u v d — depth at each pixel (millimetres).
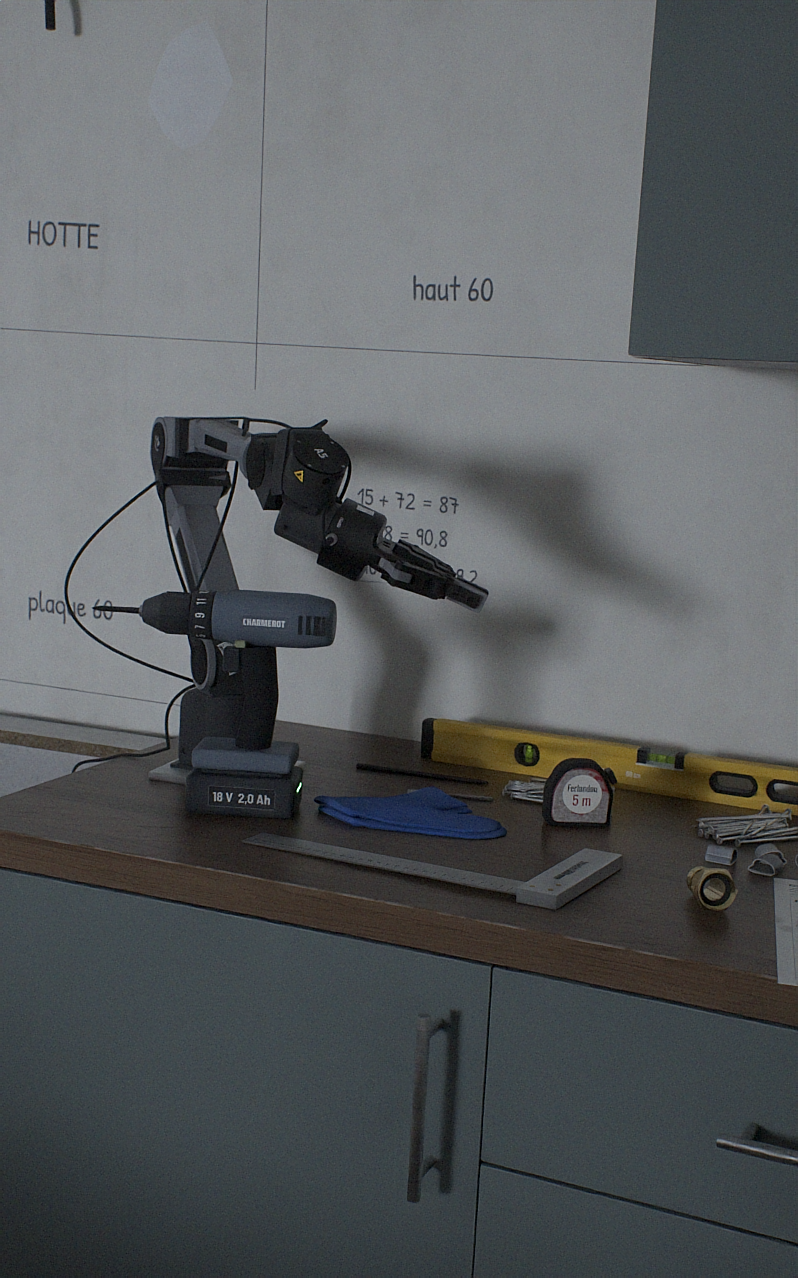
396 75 2027
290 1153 1551
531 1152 1452
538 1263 1464
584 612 2023
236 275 2149
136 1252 1637
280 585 2185
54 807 1728
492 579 2065
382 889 1513
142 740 2213
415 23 2009
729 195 1544
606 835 1736
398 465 2095
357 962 1496
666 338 1584
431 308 2049
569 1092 1430
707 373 1925
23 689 2372
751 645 1947
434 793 1839
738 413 1917
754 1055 1360
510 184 1988
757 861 1641
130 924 1589
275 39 2084
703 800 1903
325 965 1510
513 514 2043
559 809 1752
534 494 2028
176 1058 1588
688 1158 1395
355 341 2096
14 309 2291
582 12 1928
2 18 2235
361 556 1662
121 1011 1607
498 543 2056
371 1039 1501
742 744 1967
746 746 1966
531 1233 1463
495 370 2027
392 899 1486
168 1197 1613
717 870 1503
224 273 2156
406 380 2075
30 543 2334
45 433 2299
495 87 1980
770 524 1920
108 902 1596
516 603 2057
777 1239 1379
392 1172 1511
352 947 1496
